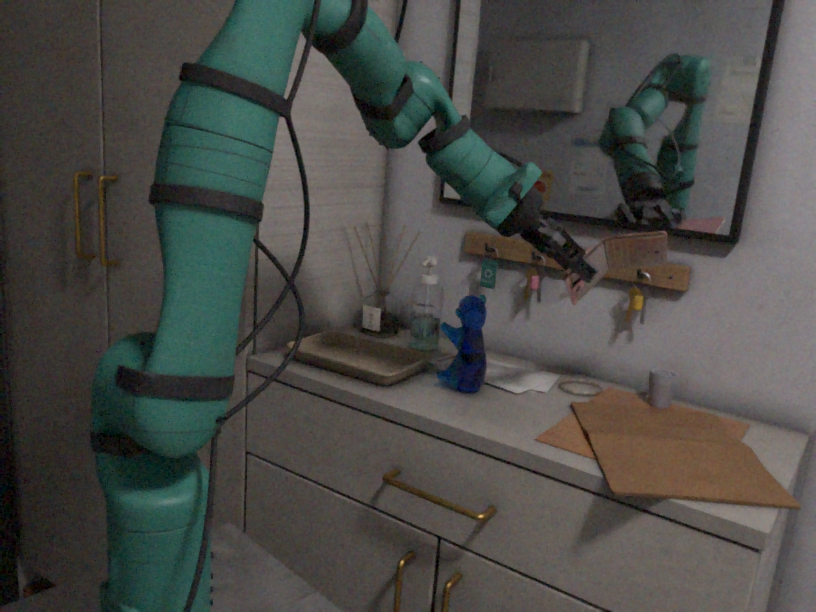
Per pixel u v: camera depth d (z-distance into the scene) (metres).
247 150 0.582
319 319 1.342
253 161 0.588
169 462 0.658
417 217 1.394
